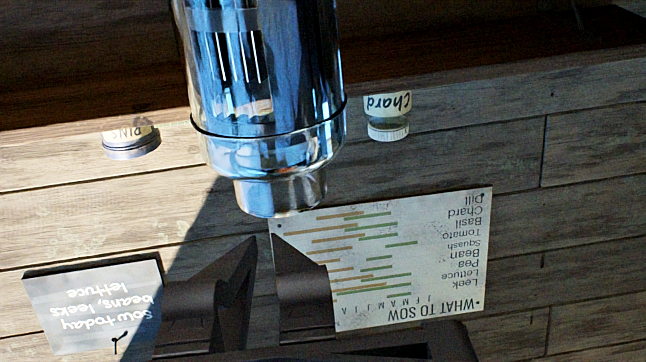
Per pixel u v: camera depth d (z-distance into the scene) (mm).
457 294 1211
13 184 975
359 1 905
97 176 988
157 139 859
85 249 1053
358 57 845
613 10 926
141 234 1053
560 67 792
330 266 1134
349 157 1033
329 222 1085
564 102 1037
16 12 848
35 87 861
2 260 1041
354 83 765
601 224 1180
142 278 1088
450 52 828
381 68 798
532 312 1273
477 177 1089
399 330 1251
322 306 210
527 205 1133
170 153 985
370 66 809
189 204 1037
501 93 1013
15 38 865
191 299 212
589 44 805
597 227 1183
